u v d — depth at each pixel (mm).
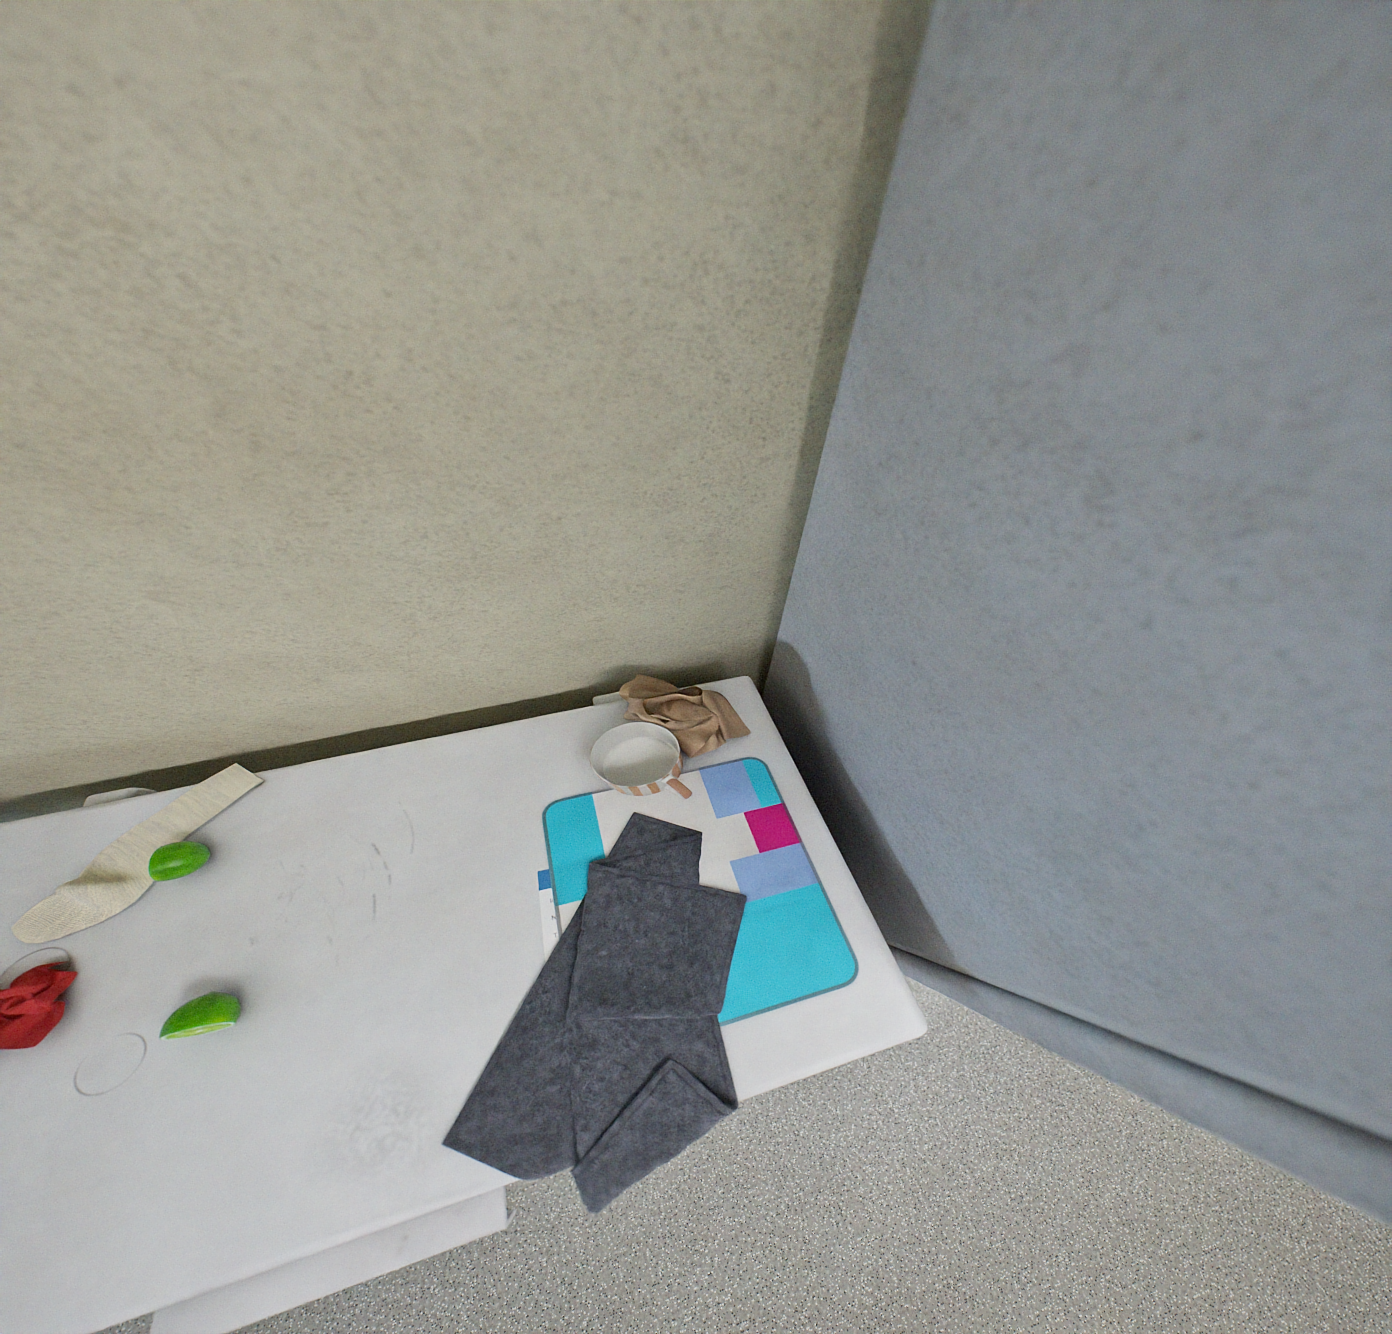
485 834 597
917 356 293
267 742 772
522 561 539
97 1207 400
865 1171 968
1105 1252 908
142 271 261
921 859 531
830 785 770
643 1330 842
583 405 392
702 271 326
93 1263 382
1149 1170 977
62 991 482
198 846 555
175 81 211
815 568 543
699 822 610
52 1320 365
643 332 352
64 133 216
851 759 638
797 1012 492
